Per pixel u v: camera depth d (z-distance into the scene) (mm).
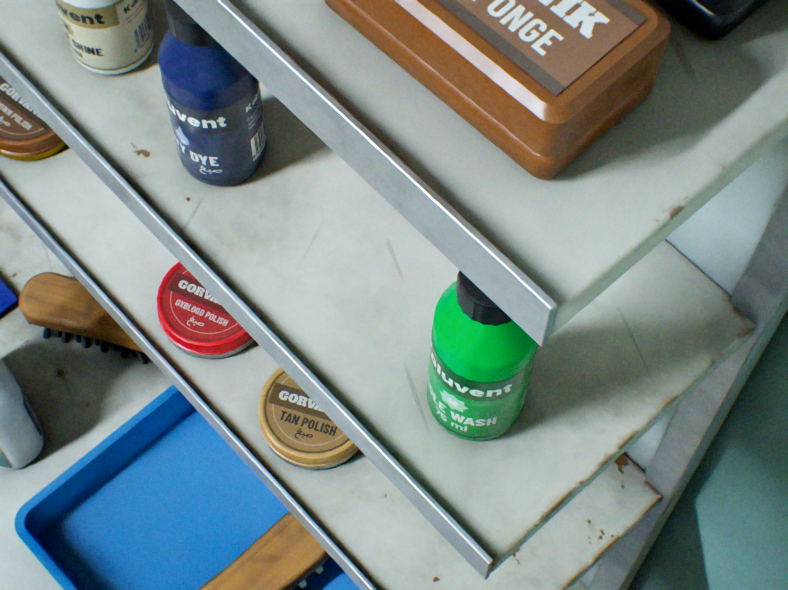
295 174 732
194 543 1183
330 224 717
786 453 805
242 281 702
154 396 1250
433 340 605
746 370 747
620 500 911
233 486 1206
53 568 1126
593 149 440
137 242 1001
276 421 911
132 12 723
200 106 661
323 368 680
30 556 1182
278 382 924
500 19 417
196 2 474
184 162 720
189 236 714
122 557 1177
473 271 432
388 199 450
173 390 1198
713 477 899
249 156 710
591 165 437
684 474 878
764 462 832
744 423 821
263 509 1197
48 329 1261
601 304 696
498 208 430
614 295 698
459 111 439
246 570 1127
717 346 685
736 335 688
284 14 465
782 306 680
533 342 589
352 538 899
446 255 441
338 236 714
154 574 1171
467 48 414
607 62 410
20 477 1214
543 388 675
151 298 980
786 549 882
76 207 1014
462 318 579
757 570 936
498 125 428
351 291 700
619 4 419
